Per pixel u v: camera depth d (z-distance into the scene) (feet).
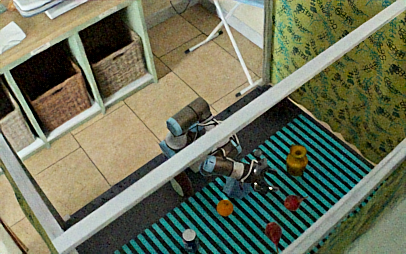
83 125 10.617
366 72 5.781
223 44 12.085
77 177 9.720
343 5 5.452
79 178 9.701
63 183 9.639
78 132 10.499
